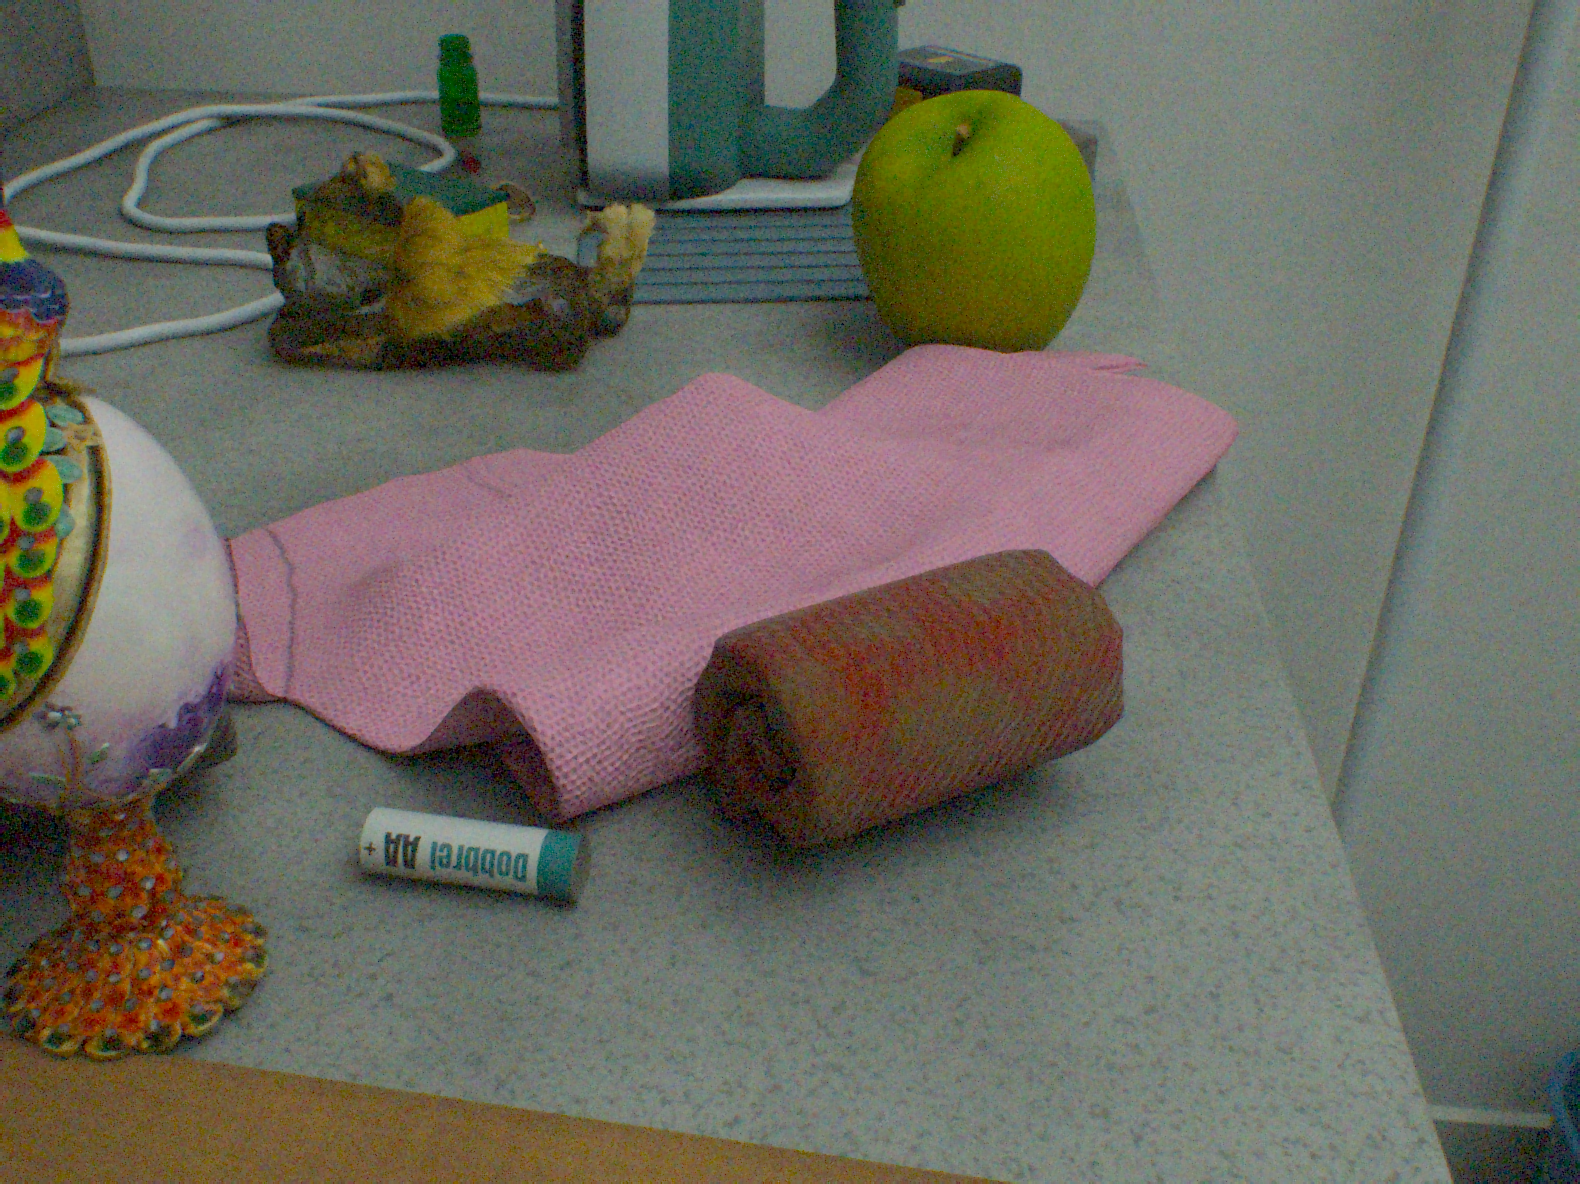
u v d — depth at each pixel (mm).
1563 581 1040
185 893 350
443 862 345
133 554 267
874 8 709
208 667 284
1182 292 965
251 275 683
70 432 264
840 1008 323
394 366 594
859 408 545
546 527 440
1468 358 867
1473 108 893
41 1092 297
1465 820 1147
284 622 441
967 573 366
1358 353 974
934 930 342
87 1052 306
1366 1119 300
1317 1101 303
